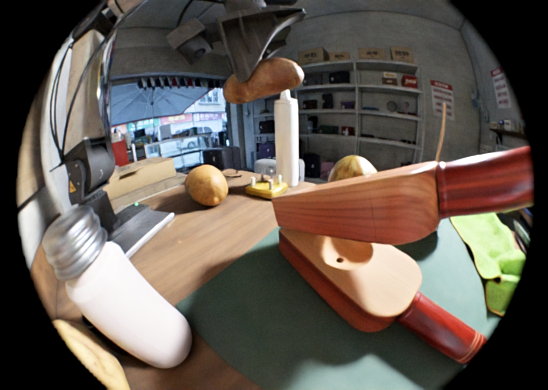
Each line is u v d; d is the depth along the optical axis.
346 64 1.668
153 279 0.116
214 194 0.255
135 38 0.973
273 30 0.110
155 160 0.487
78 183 0.089
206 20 1.509
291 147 0.315
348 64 1.654
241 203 0.281
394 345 0.051
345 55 1.564
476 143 0.922
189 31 0.101
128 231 0.173
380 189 0.055
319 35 1.810
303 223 0.110
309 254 0.118
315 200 0.093
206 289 0.115
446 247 0.118
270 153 2.962
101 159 0.124
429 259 0.113
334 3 1.136
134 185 0.379
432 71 1.039
